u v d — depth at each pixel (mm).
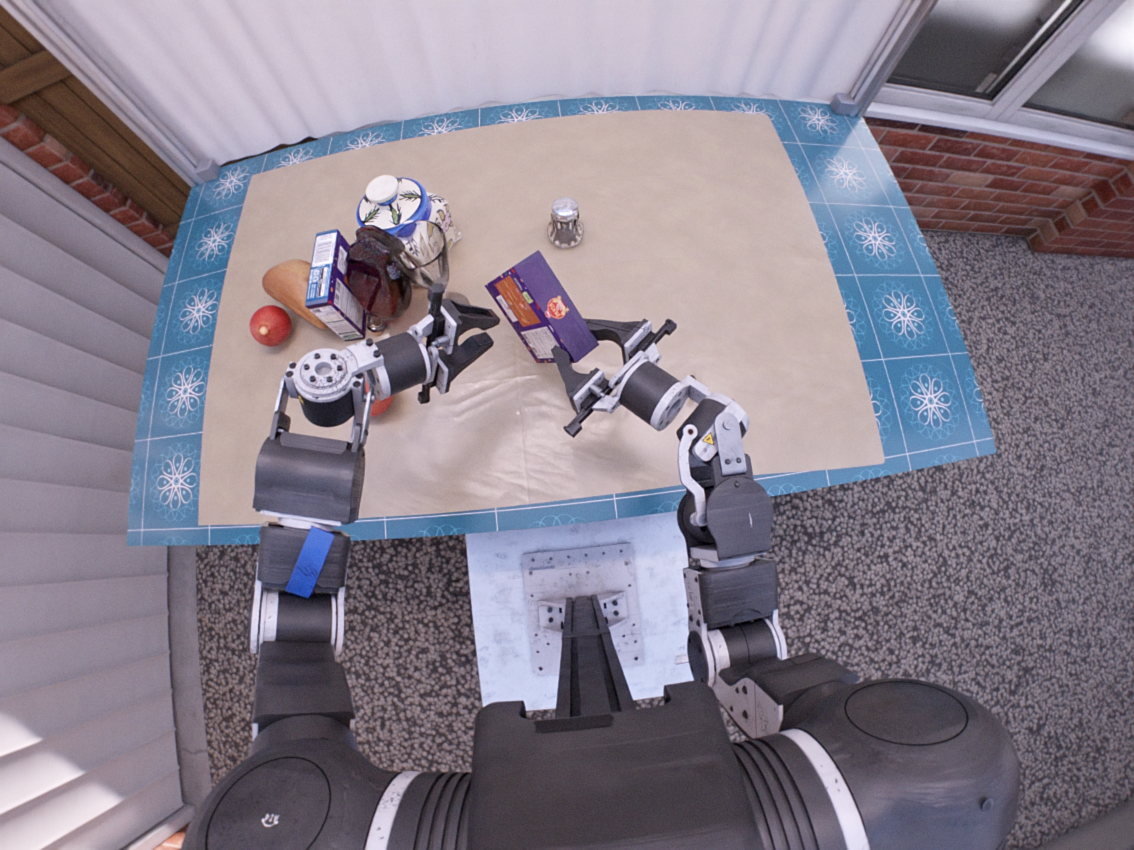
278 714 208
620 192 747
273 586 315
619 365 665
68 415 960
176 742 1130
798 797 142
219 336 689
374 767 180
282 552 316
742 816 118
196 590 1285
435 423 646
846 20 639
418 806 154
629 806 132
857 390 653
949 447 628
